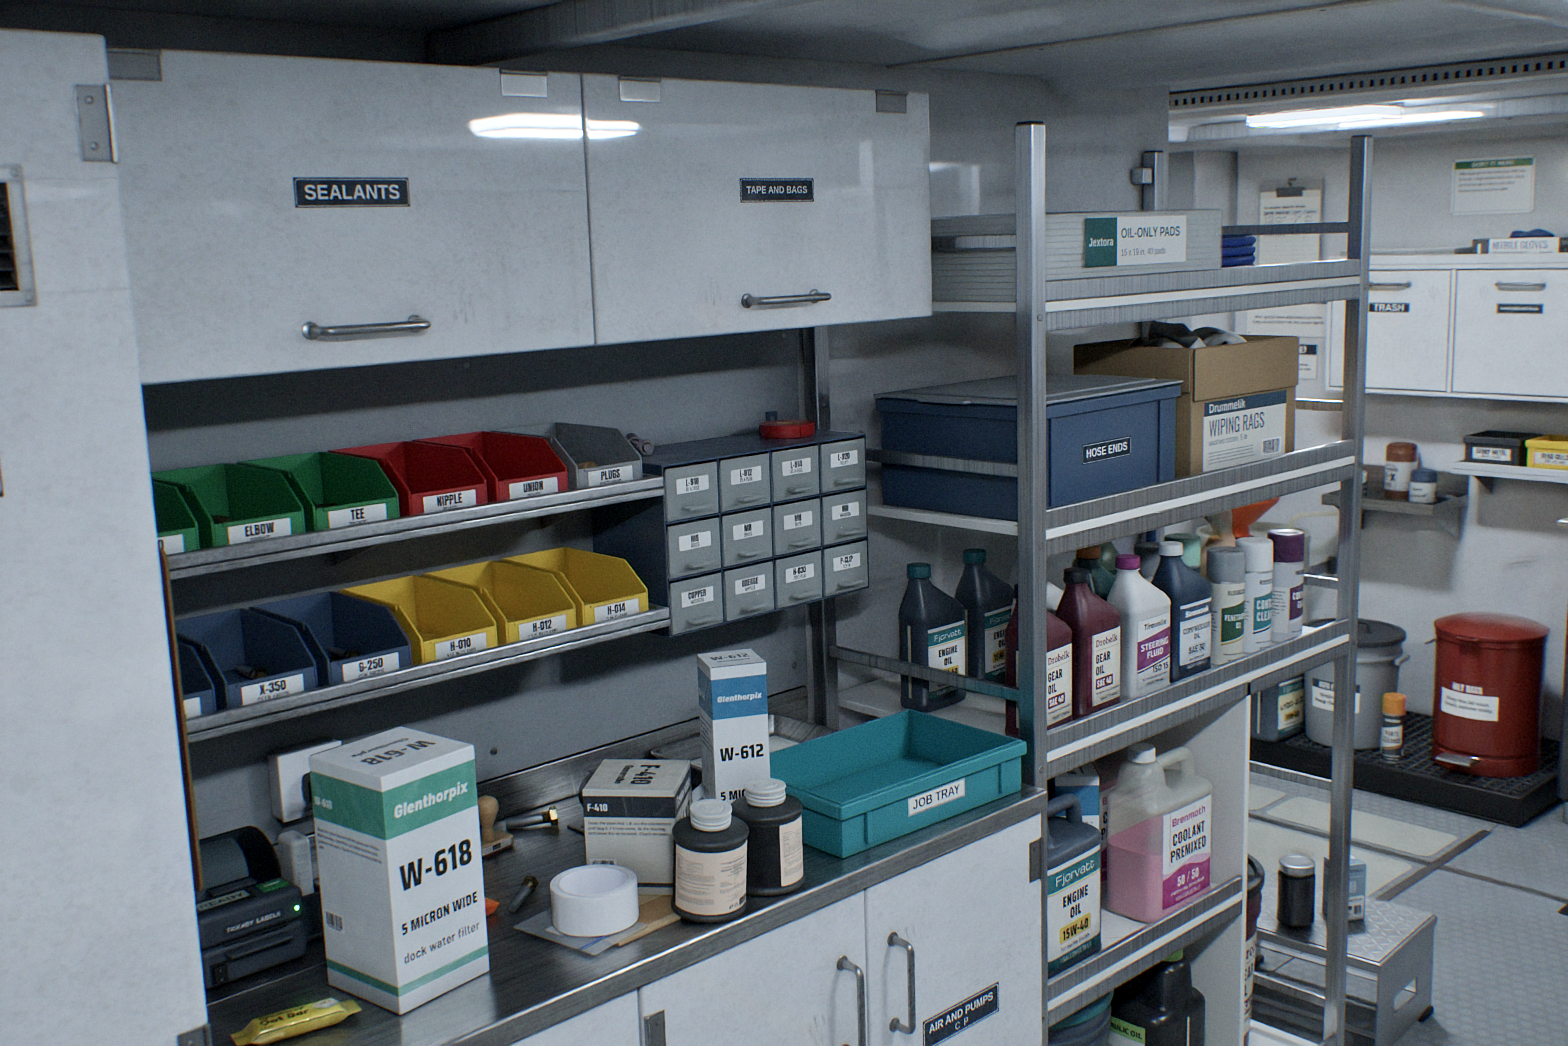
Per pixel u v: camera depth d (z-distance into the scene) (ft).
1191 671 8.527
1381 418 16.620
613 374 7.281
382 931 5.305
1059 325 7.178
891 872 6.564
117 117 4.740
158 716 4.419
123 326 4.239
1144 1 5.925
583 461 6.944
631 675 7.546
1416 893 12.970
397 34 6.405
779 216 6.628
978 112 8.908
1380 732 15.634
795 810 6.193
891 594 8.835
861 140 6.914
